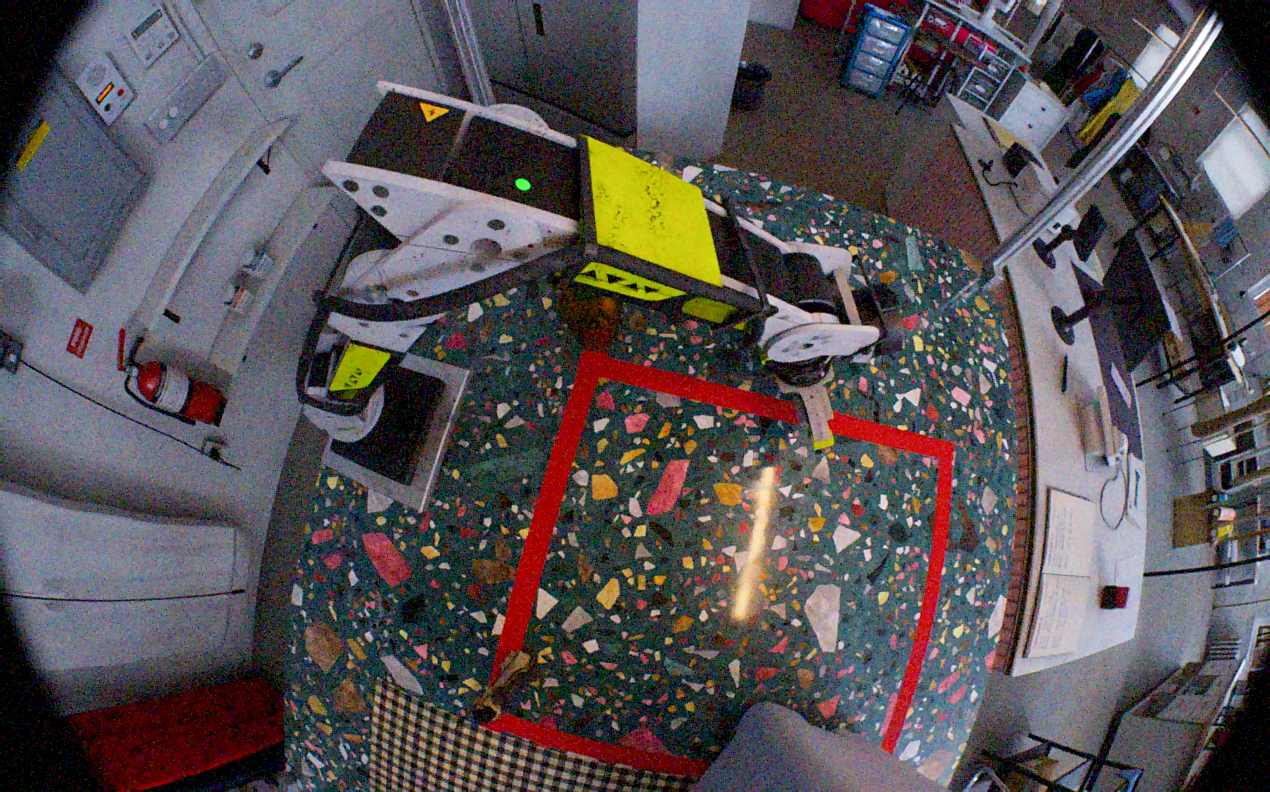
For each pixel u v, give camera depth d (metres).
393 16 0.995
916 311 0.537
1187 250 0.987
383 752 0.301
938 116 1.186
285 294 1.105
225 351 0.795
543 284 0.532
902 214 1.349
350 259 0.137
